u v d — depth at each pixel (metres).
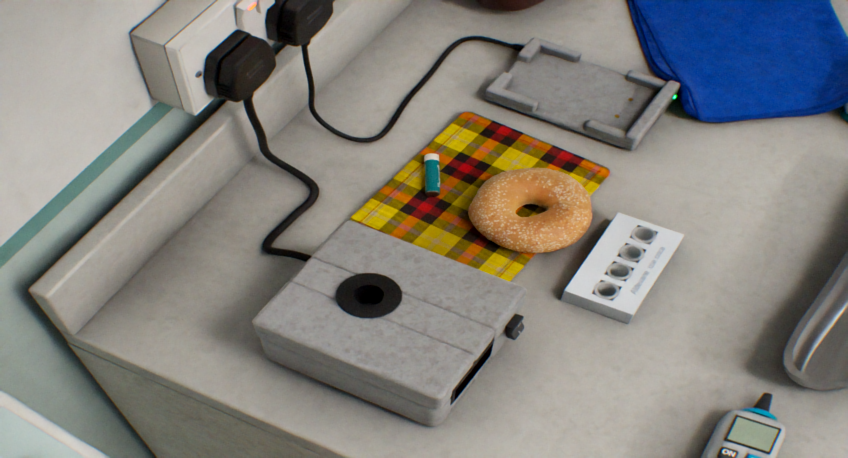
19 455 0.633
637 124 0.935
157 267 0.883
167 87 0.785
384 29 1.024
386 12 1.003
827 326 0.858
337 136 0.956
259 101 0.889
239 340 0.848
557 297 0.872
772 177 0.938
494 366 0.839
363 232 0.806
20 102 0.685
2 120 0.680
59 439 0.651
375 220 0.904
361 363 0.749
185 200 0.878
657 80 0.967
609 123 0.952
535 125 0.965
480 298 0.777
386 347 0.756
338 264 0.791
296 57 0.903
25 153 0.720
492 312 0.771
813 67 0.996
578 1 1.047
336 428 0.810
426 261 0.793
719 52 1.004
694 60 0.998
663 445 0.805
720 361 0.843
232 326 0.855
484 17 1.034
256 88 0.806
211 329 0.853
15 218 0.753
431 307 0.773
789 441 0.807
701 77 0.987
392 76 0.993
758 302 0.871
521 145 0.948
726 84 0.983
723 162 0.946
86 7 0.687
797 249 0.899
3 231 0.749
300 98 0.953
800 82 0.986
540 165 0.936
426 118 0.968
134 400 0.967
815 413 0.820
